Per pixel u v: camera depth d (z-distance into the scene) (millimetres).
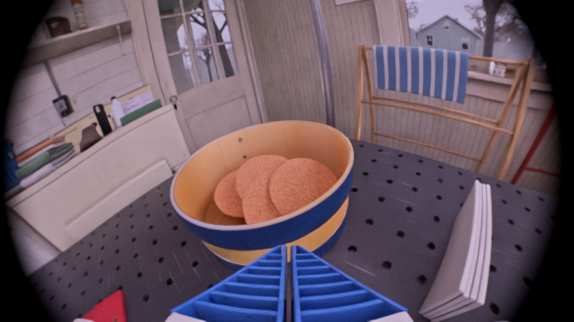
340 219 196
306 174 243
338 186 150
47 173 237
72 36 343
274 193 220
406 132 911
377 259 171
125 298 140
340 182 154
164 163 515
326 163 311
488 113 464
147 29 745
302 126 313
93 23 458
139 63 791
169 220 291
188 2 1991
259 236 133
